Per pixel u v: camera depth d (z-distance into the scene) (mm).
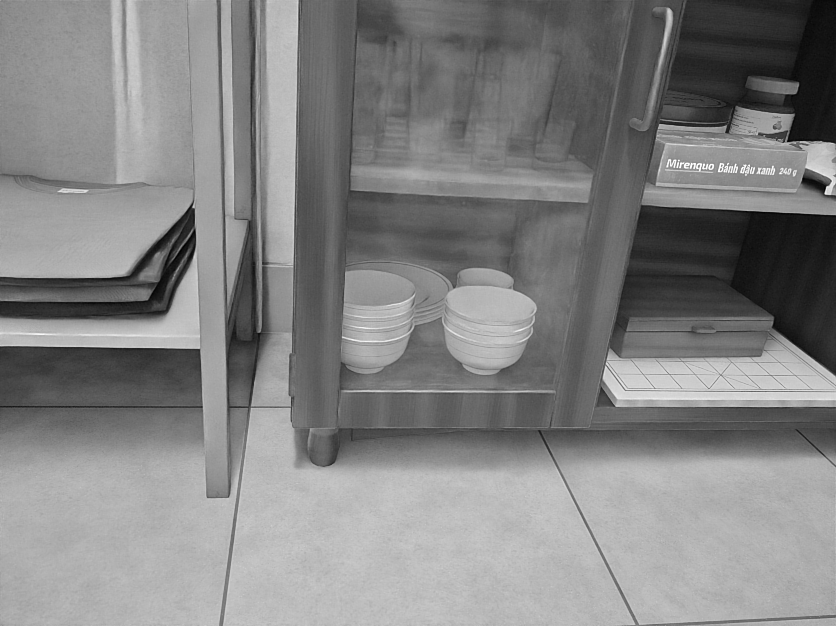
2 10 972
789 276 1134
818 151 910
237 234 1036
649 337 981
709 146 807
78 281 732
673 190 809
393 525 814
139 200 911
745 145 833
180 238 903
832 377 994
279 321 1211
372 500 850
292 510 822
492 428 885
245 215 1095
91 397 993
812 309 1082
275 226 1150
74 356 1089
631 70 702
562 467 944
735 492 928
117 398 996
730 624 727
